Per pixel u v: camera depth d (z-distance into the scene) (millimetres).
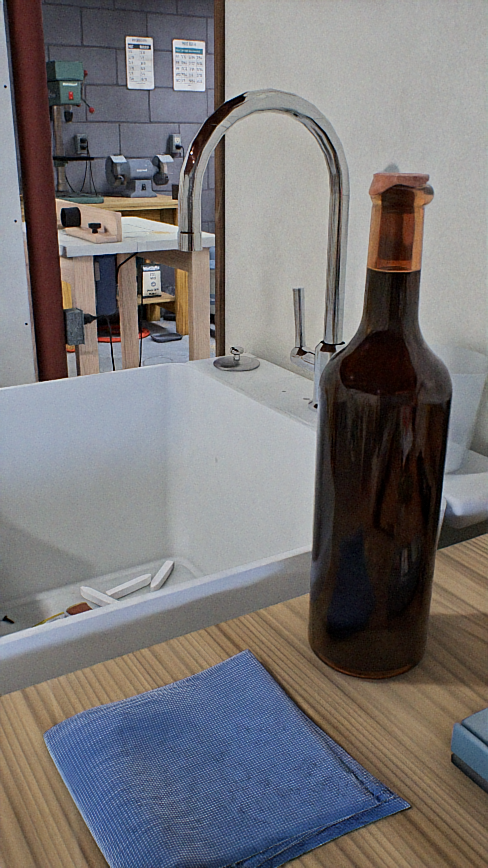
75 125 4664
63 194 4502
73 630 556
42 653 549
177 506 1223
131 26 4652
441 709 471
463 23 775
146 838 361
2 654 532
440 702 477
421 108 842
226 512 1111
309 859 373
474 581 606
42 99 2126
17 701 475
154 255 2887
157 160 4778
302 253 1072
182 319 4851
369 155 924
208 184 5220
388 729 455
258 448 1016
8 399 1051
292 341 1131
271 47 1049
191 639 534
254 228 1163
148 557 1227
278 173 1087
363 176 940
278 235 1114
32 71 2088
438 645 530
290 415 956
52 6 4401
